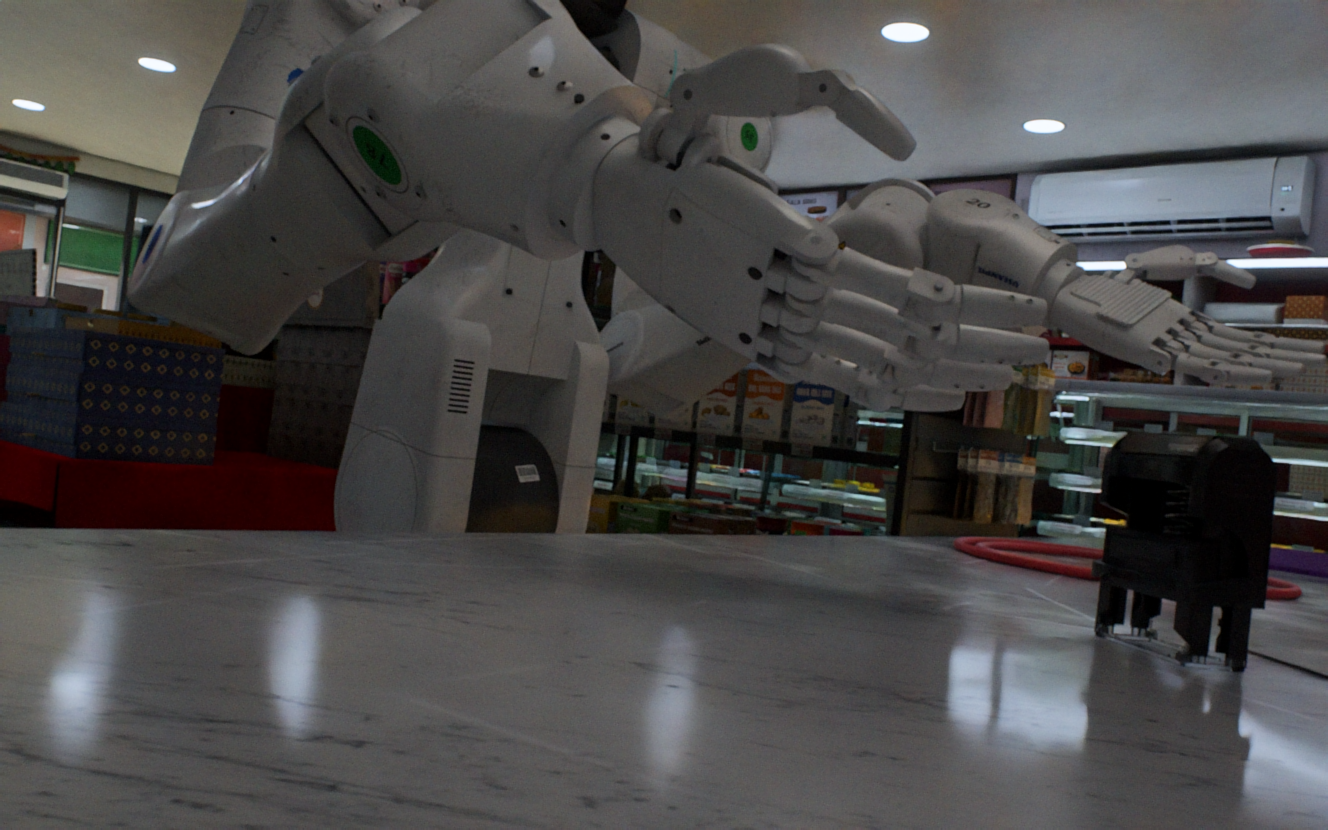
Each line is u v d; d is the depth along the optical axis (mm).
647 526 3201
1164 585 353
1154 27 4306
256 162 612
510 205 436
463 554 420
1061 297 844
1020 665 317
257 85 804
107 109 7637
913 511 2693
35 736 163
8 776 147
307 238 588
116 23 5709
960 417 2836
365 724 188
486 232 461
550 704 215
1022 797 189
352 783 159
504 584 358
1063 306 840
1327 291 5495
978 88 5227
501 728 195
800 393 2890
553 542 495
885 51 4882
